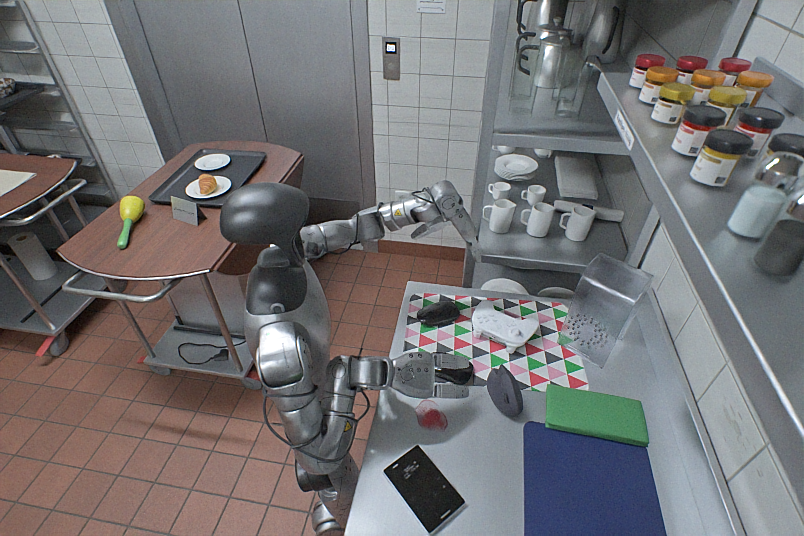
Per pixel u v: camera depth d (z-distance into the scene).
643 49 1.320
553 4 1.394
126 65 2.199
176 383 1.962
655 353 0.970
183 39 2.142
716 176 0.461
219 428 1.795
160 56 2.217
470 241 1.004
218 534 1.497
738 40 0.805
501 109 1.109
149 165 2.572
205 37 2.117
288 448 1.730
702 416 0.804
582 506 0.752
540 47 1.201
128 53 2.146
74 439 1.759
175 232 1.542
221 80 2.242
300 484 0.964
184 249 1.468
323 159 2.430
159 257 1.435
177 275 1.376
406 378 0.795
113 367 2.029
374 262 2.611
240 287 1.781
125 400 1.896
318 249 0.924
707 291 0.372
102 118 2.423
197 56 2.184
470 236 0.989
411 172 2.301
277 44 2.079
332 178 2.499
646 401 0.911
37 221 2.381
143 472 1.658
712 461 0.732
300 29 2.018
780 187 0.365
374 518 0.740
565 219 1.354
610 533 0.720
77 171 2.698
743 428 0.690
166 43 2.169
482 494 0.769
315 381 0.838
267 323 0.724
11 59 2.290
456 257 2.602
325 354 0.825
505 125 1.031
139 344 2.133
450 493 0.762
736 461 0.697
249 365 1.851
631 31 1.450
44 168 1.907
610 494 0.767
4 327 2.027
